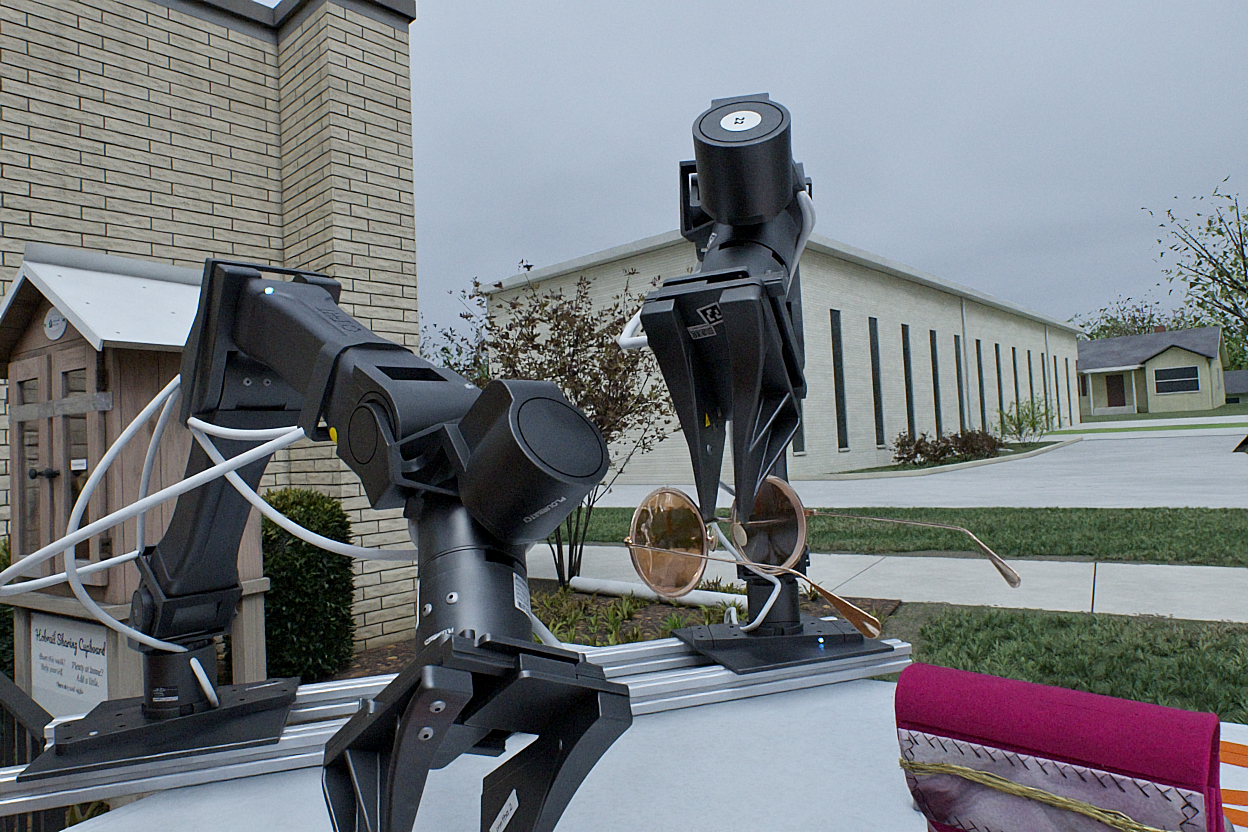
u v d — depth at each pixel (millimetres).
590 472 365
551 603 4935
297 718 816
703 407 438
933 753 274
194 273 2569
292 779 670
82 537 452
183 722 708
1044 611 4113
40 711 1229
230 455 620
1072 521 7440
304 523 3452
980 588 4797
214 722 719
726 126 442
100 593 2068
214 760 672
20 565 459
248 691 778
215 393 573
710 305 417
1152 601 4220
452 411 435
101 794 644
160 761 659
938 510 9009
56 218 3640
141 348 2004
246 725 707
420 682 298
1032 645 3408
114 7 3881
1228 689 2794
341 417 451
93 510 2051
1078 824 241
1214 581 4644
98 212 3770
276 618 3366
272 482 4316
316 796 634
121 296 2229
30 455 2424
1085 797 240
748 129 435
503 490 359
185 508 661
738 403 414
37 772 620
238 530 679
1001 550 6197
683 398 428
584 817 577
